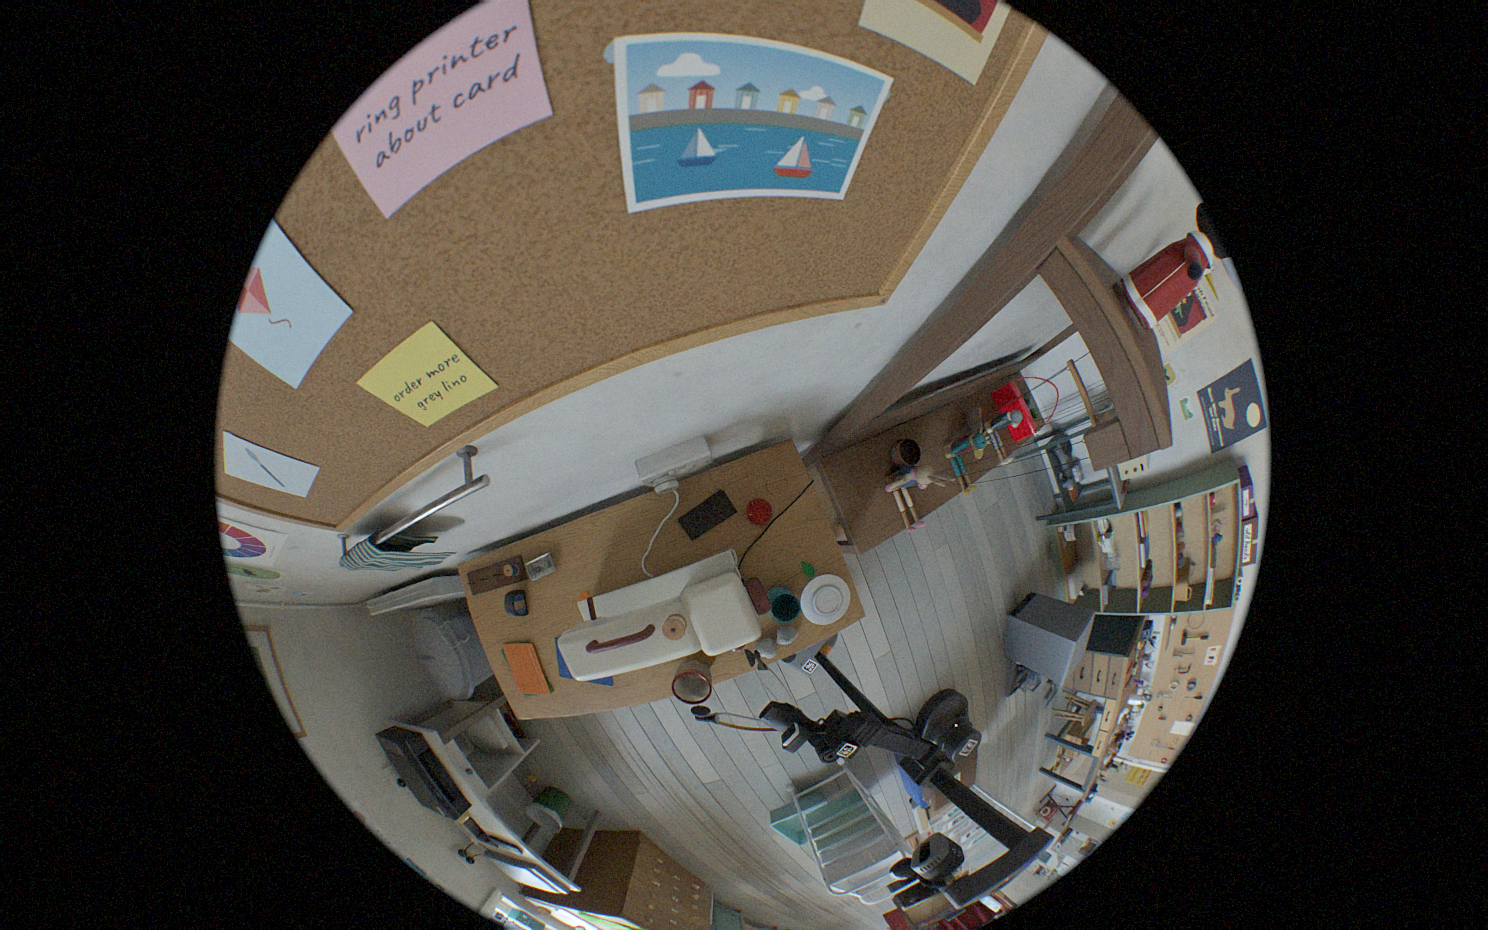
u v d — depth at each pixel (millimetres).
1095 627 976
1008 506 1607
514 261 115
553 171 80
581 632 383
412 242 59
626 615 421
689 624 400
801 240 192
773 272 220
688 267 185
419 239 62
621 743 1078
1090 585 1268
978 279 273
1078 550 1433
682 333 254
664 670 615
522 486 430
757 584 442
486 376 179
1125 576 892
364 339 74
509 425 271
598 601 572
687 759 1086
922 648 1337
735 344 326
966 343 640
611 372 255
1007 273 227
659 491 578
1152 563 629
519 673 550
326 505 119
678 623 367
